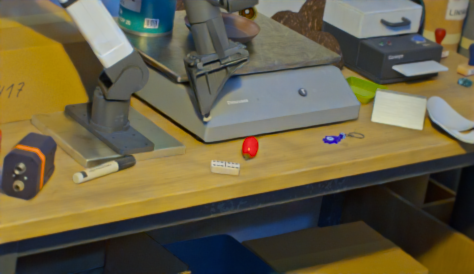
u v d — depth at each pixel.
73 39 2.370
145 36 2.529
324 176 2.364
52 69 2.350
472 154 2.648
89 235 2.143
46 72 2.344
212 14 2.253
